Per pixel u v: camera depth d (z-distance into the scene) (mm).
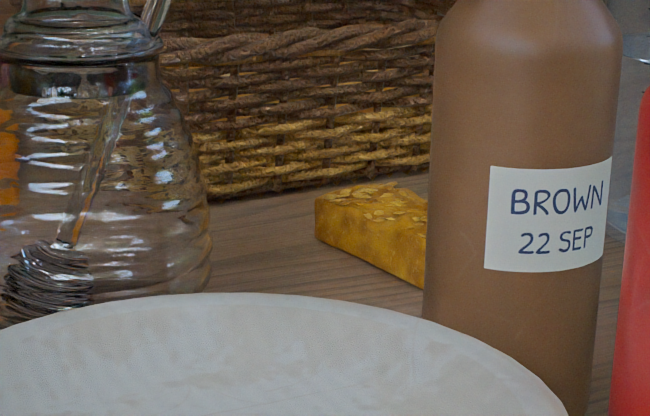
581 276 432
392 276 597
